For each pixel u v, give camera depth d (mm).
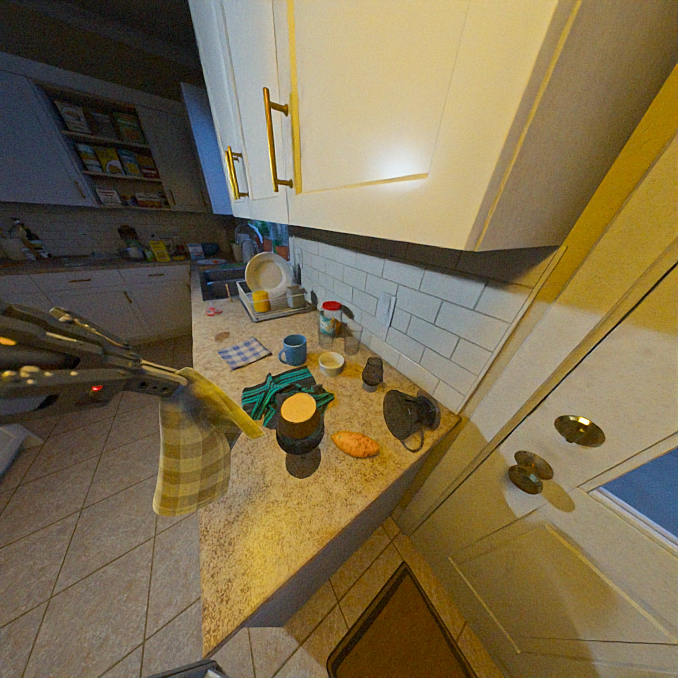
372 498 376
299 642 716
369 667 678
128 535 927
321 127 265
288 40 264
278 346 794
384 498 592
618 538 348
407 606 790
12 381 86
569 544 420
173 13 1430
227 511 348
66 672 649
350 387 620
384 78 178
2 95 1307
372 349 795
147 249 1864
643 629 354
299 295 1037
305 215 350
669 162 221
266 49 315
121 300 1898
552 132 141
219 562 297
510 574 552
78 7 1417
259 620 417
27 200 1532
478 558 634
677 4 152
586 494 370
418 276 533
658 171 227
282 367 685
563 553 429
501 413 440
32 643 689
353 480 400
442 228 163
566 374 374
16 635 700
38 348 111
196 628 730
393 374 684
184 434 195
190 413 208
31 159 1467
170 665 668
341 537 493
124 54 1628
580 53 117
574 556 413
